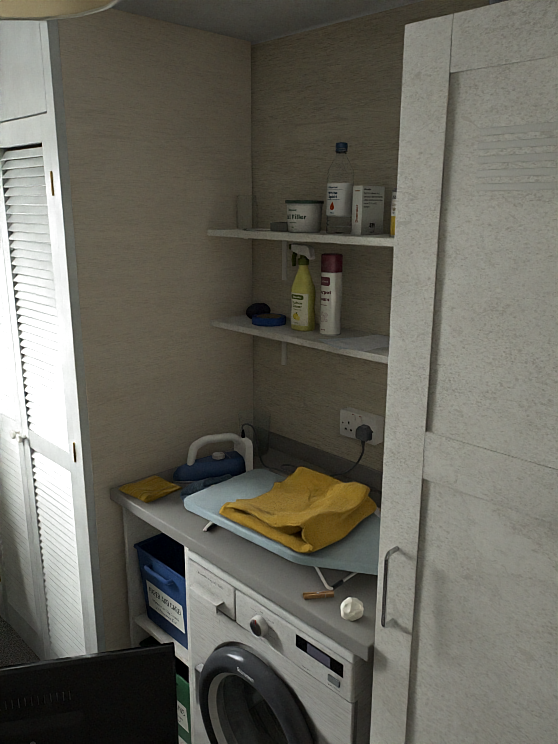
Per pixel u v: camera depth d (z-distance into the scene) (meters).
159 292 2.027
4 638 2.690
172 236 2.022
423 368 1.108
